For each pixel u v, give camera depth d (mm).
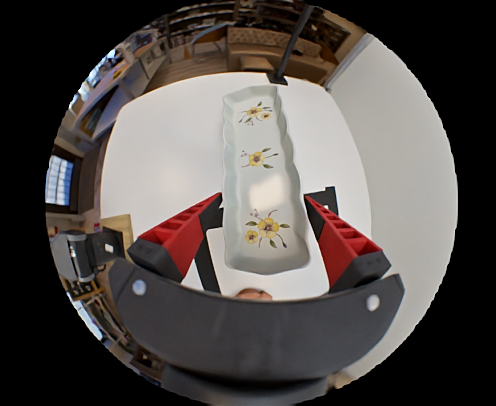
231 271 223
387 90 92
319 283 247
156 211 211
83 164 671
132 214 200
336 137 289
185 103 236
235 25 469
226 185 142
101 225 165
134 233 198
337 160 280
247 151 158
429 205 73
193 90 241
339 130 295
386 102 122
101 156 791
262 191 148
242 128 165
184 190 223
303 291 240
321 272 249
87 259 65
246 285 224
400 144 139
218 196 130
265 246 140
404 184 156
